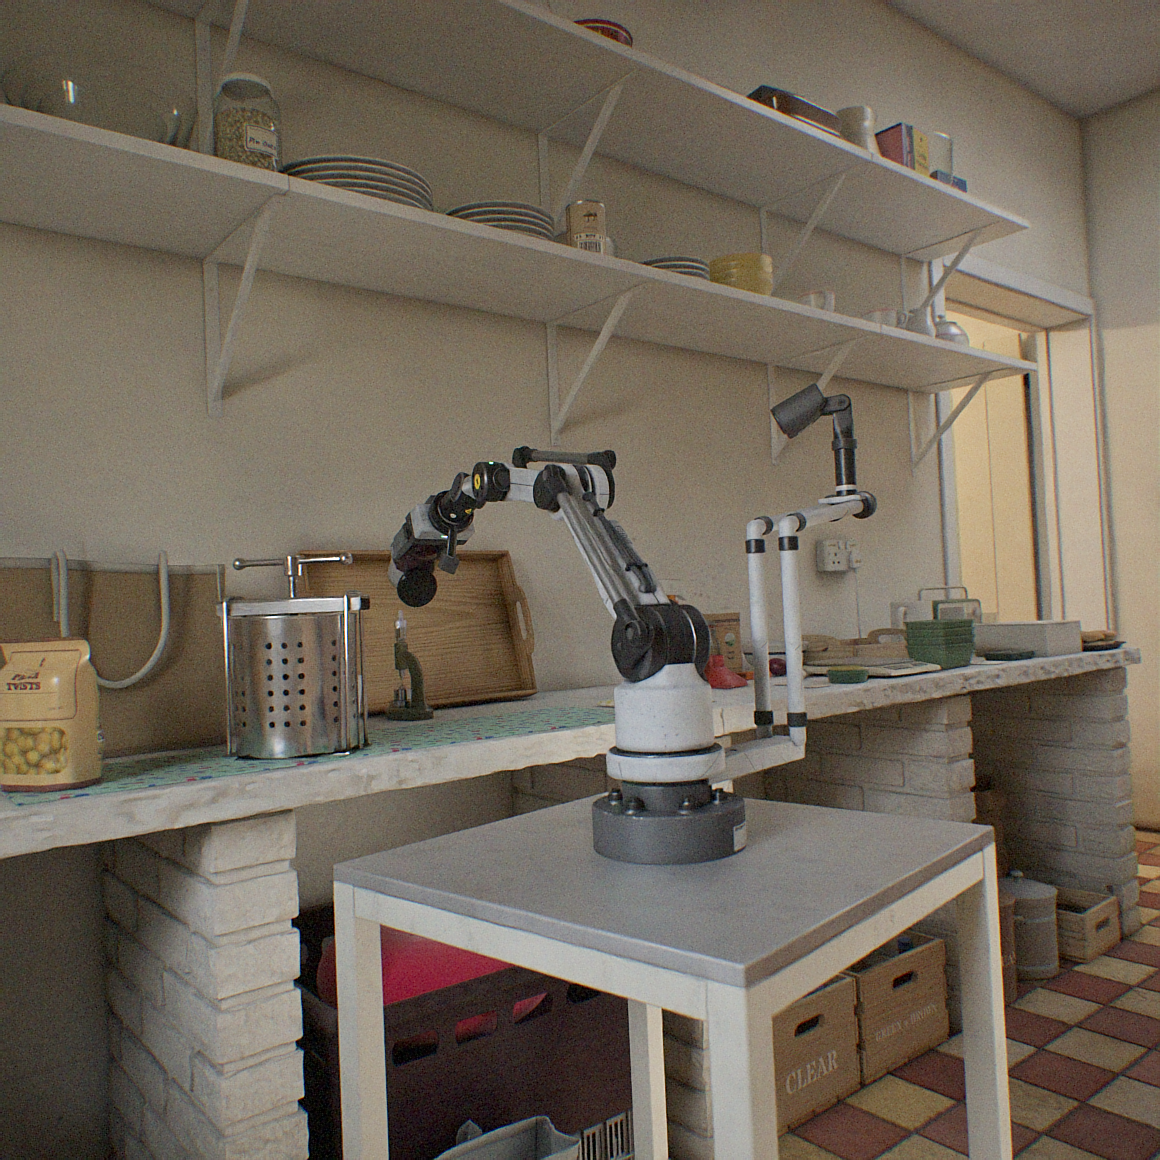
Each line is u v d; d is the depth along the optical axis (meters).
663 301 2.039
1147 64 3.514
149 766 1.233
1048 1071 1.932
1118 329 3.814
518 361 2.105
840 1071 1.861
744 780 2.485
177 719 1.391
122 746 1.344
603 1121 1.448
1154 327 3.714
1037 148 3.669
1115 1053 1.993
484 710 1.767
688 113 2.104
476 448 2.026
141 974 1.379
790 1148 1.702
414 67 1.881
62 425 1.540
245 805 1.134
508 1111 1.340
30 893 1.479
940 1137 1.716
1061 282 3.739
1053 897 2.407
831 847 0.980
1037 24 3.233
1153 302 3.716
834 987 1.865
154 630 1.374
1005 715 2.877
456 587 1.953
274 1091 1.170
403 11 1.704
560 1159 1.250
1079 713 2.703
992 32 3.268
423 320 1.961
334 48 1.806
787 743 1.109
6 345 1.496
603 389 2.253
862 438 2.879
